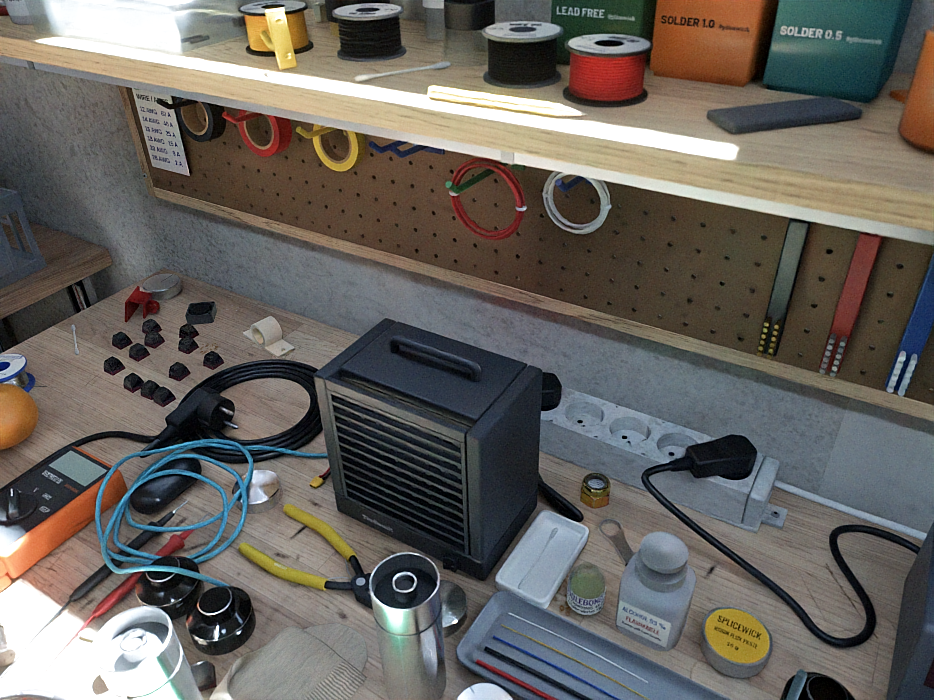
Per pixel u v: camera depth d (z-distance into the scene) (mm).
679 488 685
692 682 538
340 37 580
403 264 833
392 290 901
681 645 577
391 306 916
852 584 615
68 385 871
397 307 912
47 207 1242
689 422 766
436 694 536
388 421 584
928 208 353
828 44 454
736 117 424
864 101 461
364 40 565
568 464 744
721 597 612
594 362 792
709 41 488
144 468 753
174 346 933
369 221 829
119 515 695
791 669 559
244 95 555
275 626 599
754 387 705
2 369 865
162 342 938
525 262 743
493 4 543
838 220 381
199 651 582
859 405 658
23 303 1072
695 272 651
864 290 566
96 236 1205
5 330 1486
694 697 538
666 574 547
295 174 854
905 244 550
